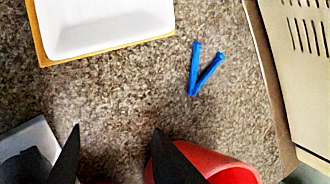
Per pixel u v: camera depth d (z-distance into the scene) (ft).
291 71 1.252
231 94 1.223
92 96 1.040
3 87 0.943
